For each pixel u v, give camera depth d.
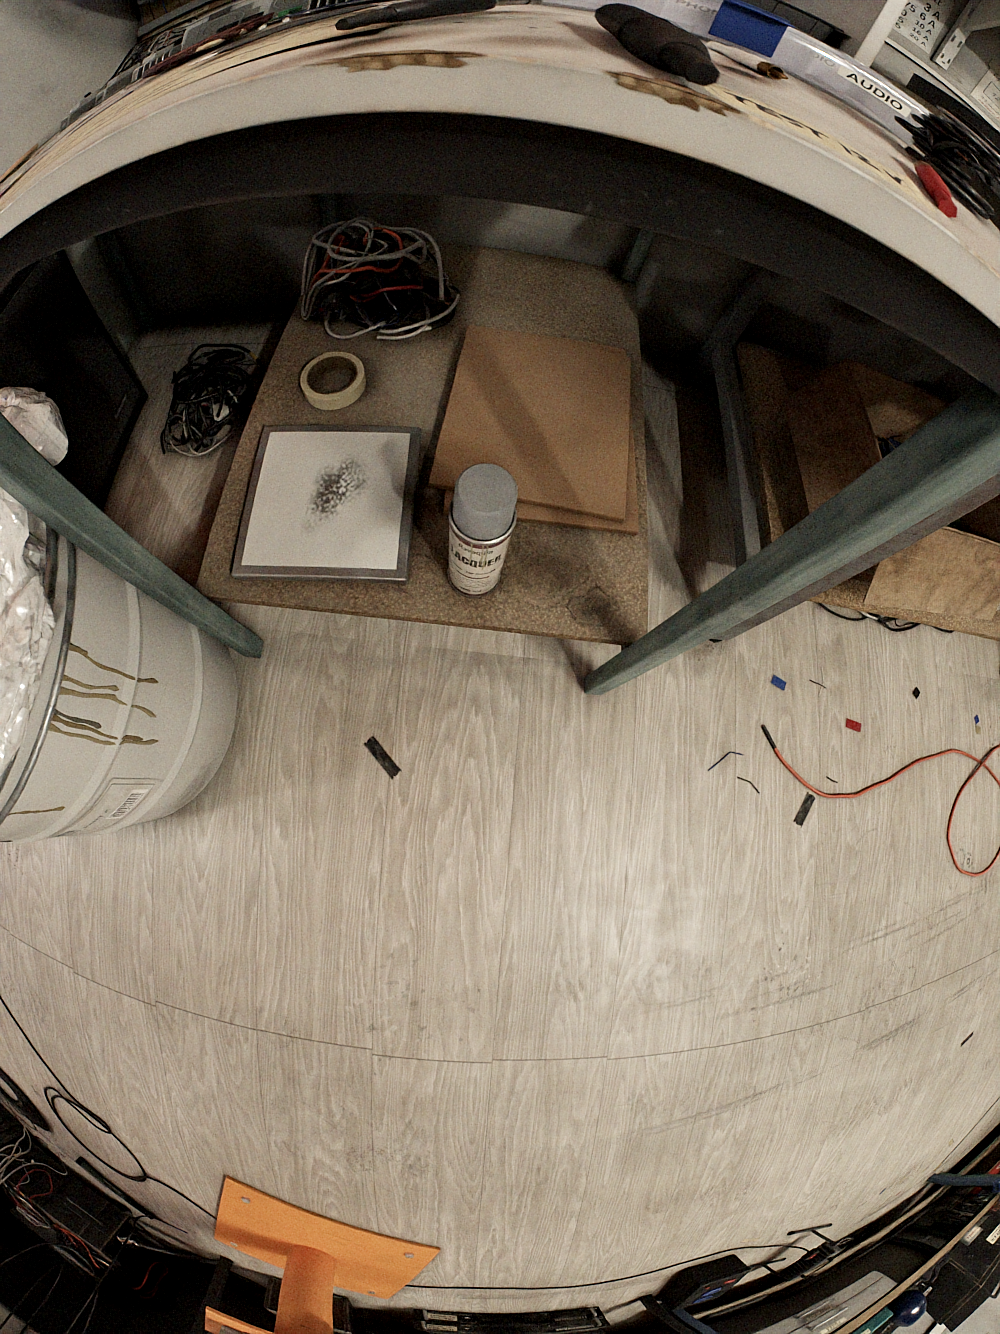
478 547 0.486
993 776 0.927
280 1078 0.614
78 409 0.638
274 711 0.760
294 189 0.098
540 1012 0.705
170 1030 0.599
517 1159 0.626
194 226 0.672
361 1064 0.644
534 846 0.769
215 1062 0.600
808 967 0.774
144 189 0.081
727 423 0.855
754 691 0.881
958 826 0.886
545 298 0.773
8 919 0.572
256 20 0.070
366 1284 0.431
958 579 0.619
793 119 0.071
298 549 0.595
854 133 0.088
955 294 0.097
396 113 0.078
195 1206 0.447
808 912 0.799
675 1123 0.673
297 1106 0.603
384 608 0.611
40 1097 0.423
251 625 0.785
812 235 0.099
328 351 0.690
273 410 0.654
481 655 0.828
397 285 0.637
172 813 0.696
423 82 0.064
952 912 0.836
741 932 0.776
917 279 0.099
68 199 0.068
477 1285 0.488
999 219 0.383
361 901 0.713
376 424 0.669
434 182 0.100
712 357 0.919
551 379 0.699
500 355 0.698
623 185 0.098
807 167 0.073
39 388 0.519
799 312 0.838
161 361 0.877
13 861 0.608
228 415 0.781
